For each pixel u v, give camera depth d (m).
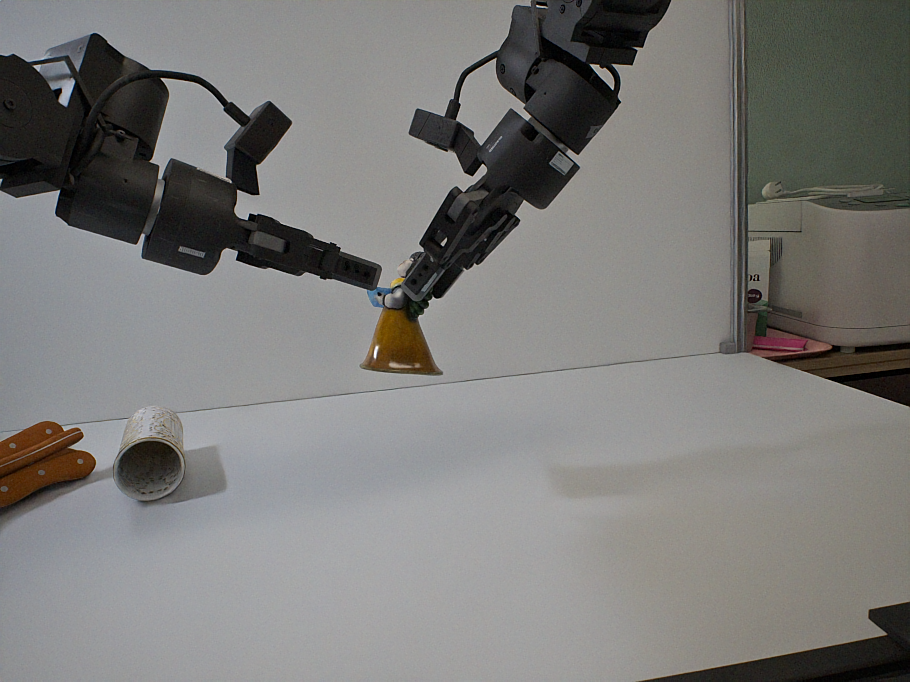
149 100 0.403
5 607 0.428
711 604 0.370
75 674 0.353
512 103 0.894
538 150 0.451
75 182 0.363
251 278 0.898
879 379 1.157
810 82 1.443
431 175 0.900
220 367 0.917
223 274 0.892
